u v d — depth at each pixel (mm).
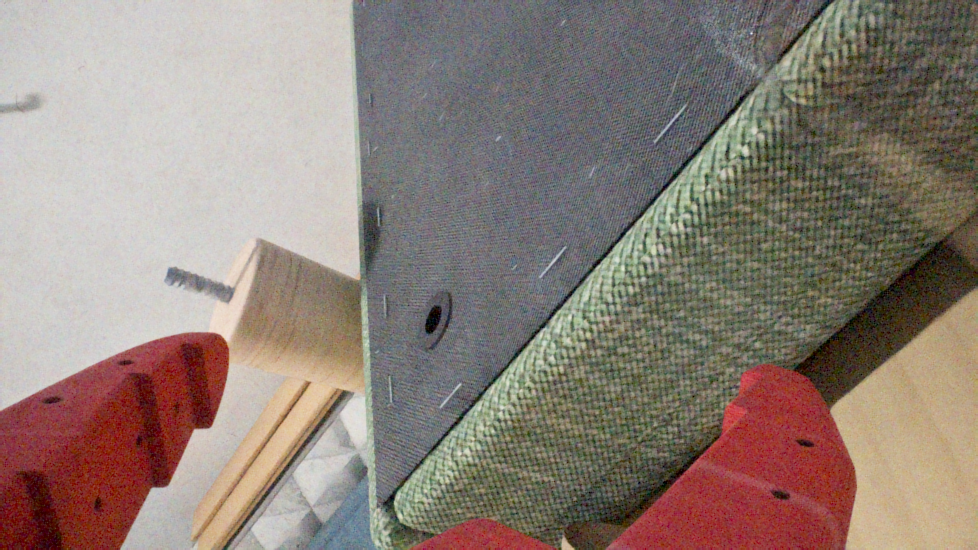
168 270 323
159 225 949
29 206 908
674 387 217
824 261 195
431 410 242
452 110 306
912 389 217
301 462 1075
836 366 239
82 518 79
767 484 73
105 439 84
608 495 245
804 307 204
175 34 811
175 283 325
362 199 358
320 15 820
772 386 92
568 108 234
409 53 372
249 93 862
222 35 818
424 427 242
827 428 84
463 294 249
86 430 80
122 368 92
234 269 348
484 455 223
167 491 1254
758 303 201
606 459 233
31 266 959
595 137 217
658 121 196
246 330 319
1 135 850
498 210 249
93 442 81
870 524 214
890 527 209
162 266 986
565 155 227
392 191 330
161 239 961
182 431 100
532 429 219
